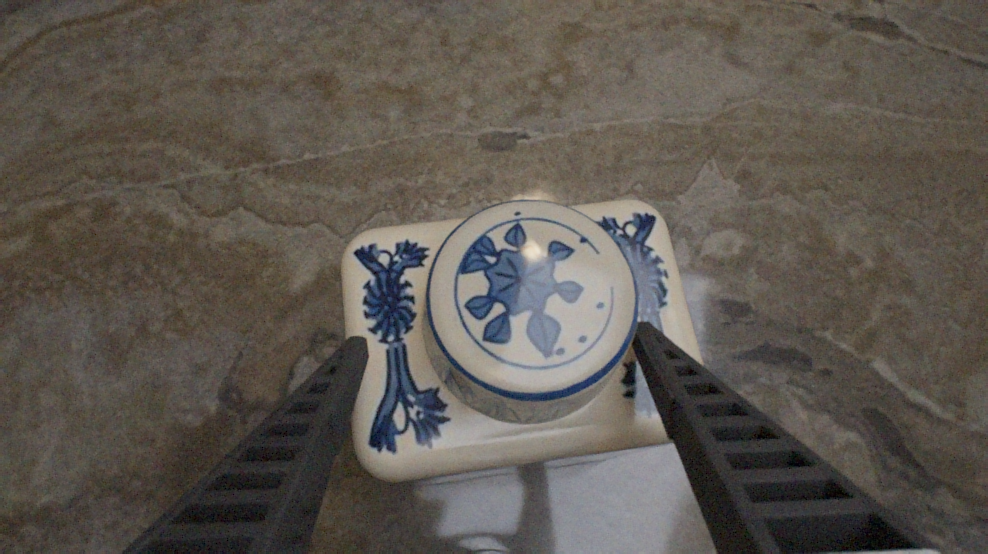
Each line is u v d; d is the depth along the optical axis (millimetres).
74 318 312
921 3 395
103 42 370
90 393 300
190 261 324
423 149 350
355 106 359
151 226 330
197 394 301
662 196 343
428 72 368
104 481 286
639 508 288
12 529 278
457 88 364
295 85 362
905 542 100
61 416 296
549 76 369
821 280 329
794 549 110
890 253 335
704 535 285
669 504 289
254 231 331
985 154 358
